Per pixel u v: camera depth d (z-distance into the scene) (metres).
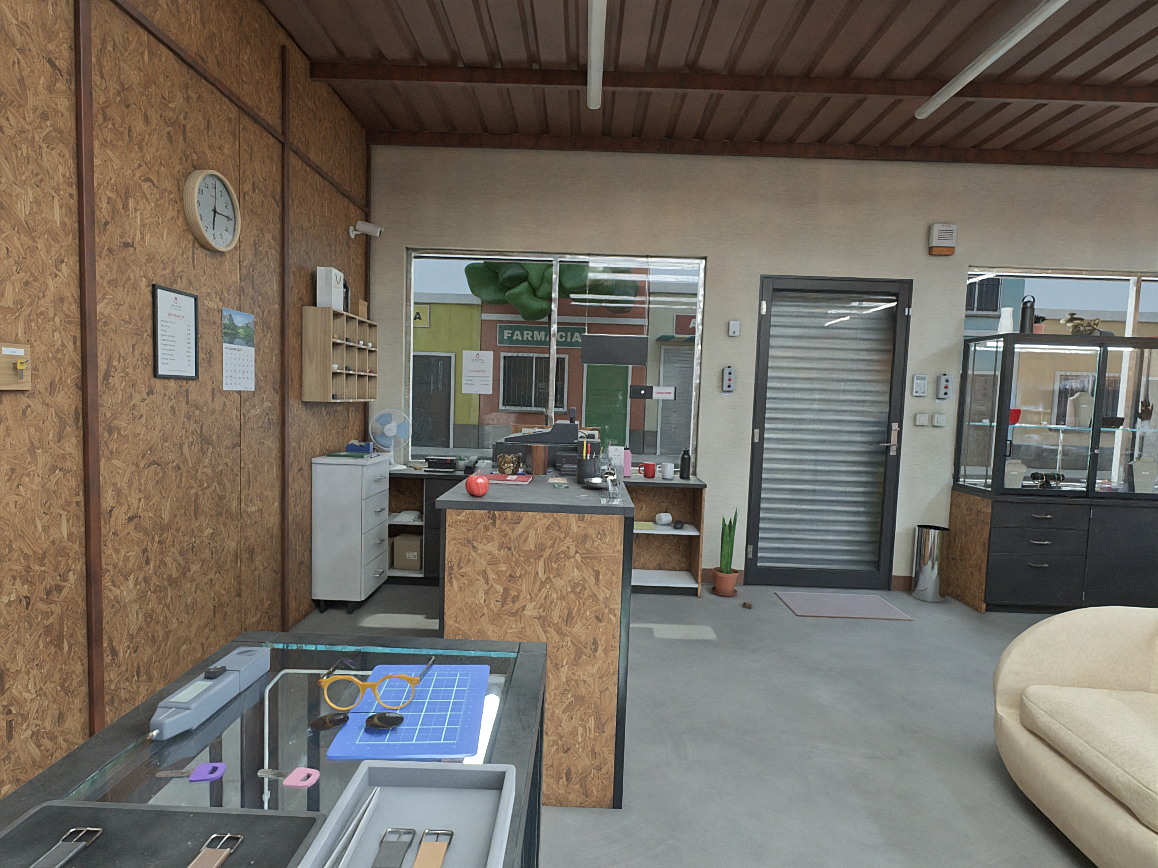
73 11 1.740
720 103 3.482
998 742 2.034
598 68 2.943
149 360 2.093
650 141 3.982
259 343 2.792
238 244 2.599
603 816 1.849
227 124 2.490
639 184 4.060
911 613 3.774
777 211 4.061
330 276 3.250
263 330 2.823
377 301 4.134
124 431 1.990
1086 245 4.052
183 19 2.203
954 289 4.082
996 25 2.692
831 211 4.057
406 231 4.099
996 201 4.040
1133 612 2.026
